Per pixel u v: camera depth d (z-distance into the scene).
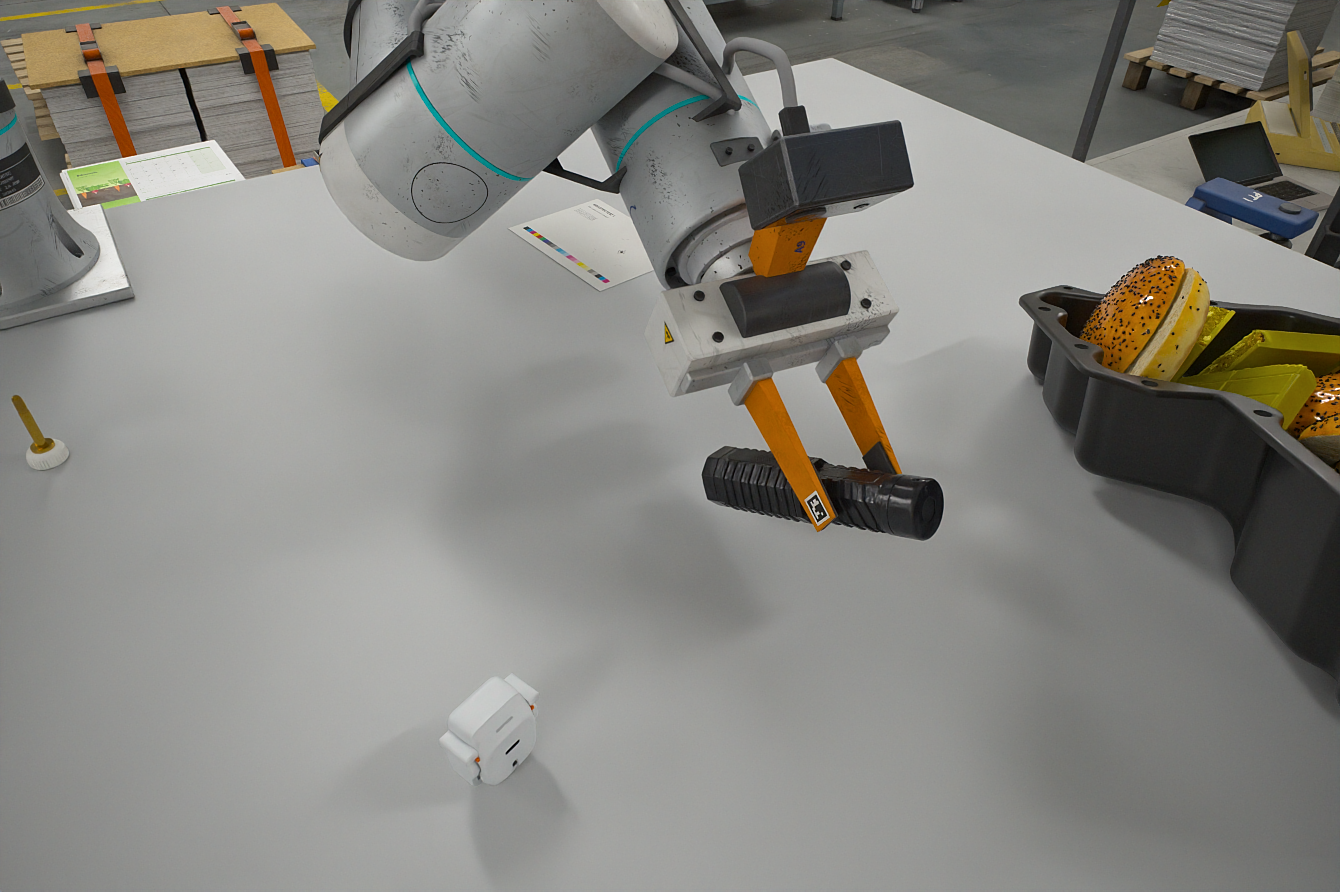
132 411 0.643
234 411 0.644
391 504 0.573
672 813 0.418
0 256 0.715
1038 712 0.461
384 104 0.500
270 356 0.696
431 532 0.554
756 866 0.399
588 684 0.471
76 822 0.412
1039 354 0.663
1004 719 0.457
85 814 0.415
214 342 0.710
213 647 0.487
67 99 2.284
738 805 0.421
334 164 0.522
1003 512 0.572
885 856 0.403
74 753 0.438
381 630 0.497
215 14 2.695
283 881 0.393
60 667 0.476
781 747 0.444
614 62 0.470
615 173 0.534
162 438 0.620
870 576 0.530
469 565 0.534
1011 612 0.510
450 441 0.621
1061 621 0.506
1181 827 0.415
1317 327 0.636
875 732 0.451
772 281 0.483
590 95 0.484
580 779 0.430
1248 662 0.486
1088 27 4.465
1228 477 0.529
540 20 0.453
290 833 0.409
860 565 0.537
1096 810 0.421
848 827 0.413
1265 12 3.255
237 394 0.659
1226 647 0.493
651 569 0.533
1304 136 2.638
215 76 2.421
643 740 0.446
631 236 0.851
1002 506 0.576
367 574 0.528
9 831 0.408
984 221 0.883
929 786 0.429
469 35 0.468
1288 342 0.572
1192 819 0.418
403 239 0.538
